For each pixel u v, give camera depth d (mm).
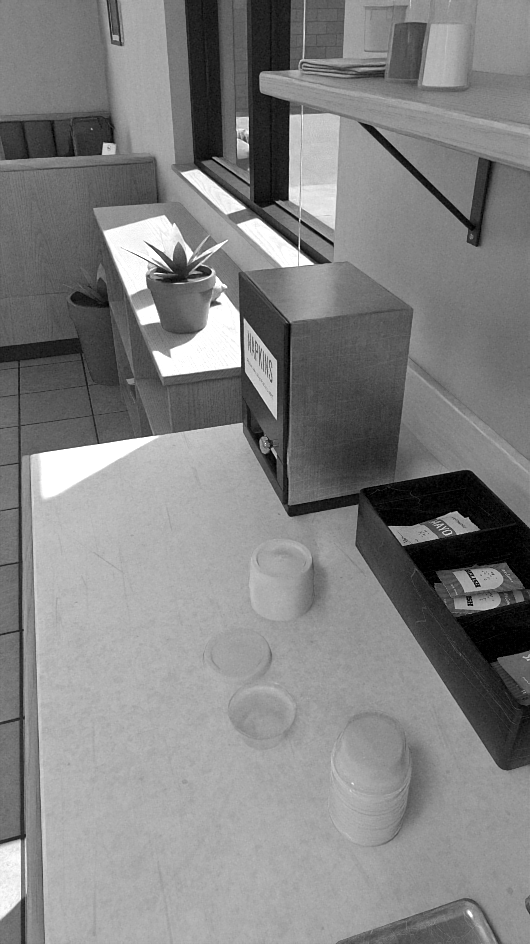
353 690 682
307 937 499
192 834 563
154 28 2729
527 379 827
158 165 3172
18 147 4642
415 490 848
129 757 623
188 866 542
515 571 794
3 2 4336
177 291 1543
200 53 2554
